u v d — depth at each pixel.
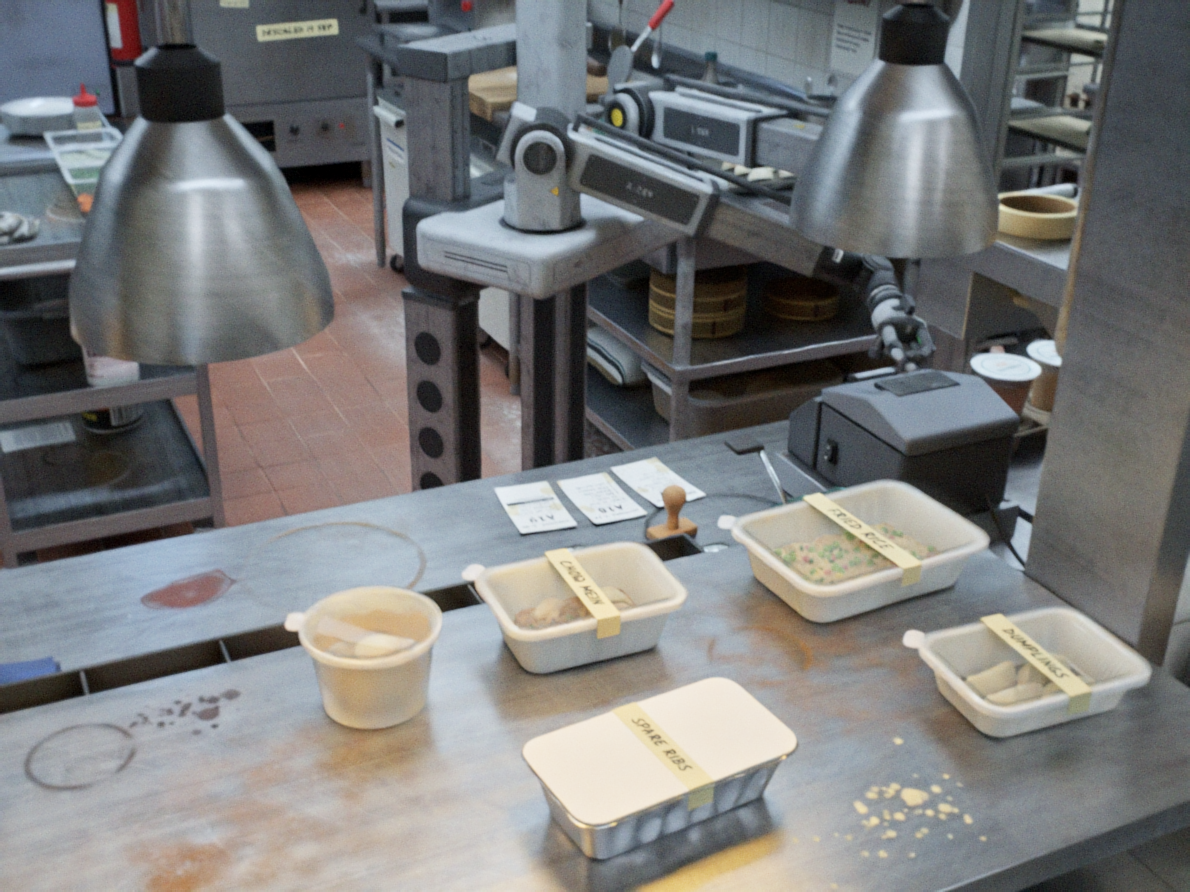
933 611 1.335
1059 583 1.364
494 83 4.292
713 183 2.307
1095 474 1.294
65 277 3.565
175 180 0.769
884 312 2.245
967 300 1.457
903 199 0.978
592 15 5.094
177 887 0.984
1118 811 1.077
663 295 3.506
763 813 1.067
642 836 1.027
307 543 1.738
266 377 4.529
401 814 1.059
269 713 1.171
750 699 1.108
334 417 4.253
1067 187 1.527
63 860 1.007
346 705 1.141
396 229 5.329
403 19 7.150
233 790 1.081
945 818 1.065
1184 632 1.311
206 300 0.776
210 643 1.416
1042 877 1.045
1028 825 1.060
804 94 3.906
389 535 1.760
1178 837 1.274
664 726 1.074
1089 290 1.261
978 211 0.994
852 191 0.990
